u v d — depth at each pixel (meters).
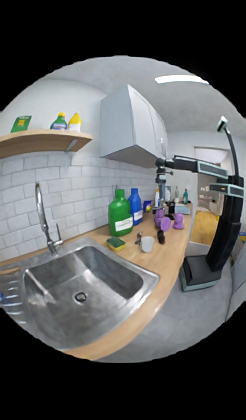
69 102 0.321
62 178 0.488
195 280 0.651
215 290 0.465
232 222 0.482
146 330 0.350
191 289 0.660
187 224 0.672
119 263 0.369
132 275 0.325
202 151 1.868
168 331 0.258
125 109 0.401
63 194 0.508
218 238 0.694
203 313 0.263
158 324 0.394
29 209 0.359
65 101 0.293
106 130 0.555
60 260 0.384
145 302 0.185
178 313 0.450
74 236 0.595
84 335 0.065
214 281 0.533
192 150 1.252
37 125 0.256
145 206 1.063
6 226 0.243
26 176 0.317
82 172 0.578
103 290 0.368
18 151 0.217
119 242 0.478
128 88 0.300
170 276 0.265
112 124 0.505
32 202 0.370
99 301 0.301
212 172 0.515
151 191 1.368
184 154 1.405
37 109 0.181
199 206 4.683
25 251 0.332
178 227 0.611
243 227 0.701
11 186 0.255
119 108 0.424
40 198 0.209
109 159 0.726
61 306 0.224
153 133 0.613
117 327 0.107
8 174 0.223
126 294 0.344
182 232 0.565
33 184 0.360
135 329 0.098
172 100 0.500
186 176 1.512
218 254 0.616
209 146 0.971
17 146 0.177
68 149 0.437
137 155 0.650
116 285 0.402
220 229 0.682
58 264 0.373
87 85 0.302
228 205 0.562
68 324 0.137
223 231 0.616
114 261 0.387
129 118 0.412
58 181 0.471
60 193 0.494
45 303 0.196
